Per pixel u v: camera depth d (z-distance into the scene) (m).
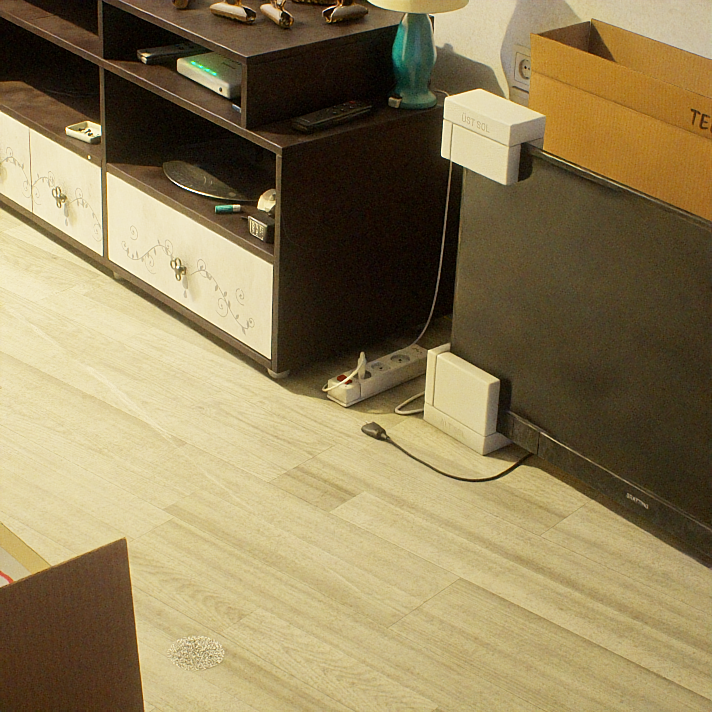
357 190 3.469
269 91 3.379
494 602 2.934
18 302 3.829
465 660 2.795
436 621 2.882
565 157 3.278
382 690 2.722
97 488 3.192
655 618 2.913
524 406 3.262
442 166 3.595
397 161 3.509
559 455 3.226
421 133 3.522
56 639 1.505
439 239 3.671
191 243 3.628
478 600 2.937
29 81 4.230
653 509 3.077
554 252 3.094
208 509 3.146
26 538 3.044
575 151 3.254
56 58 4.345
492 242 3.210
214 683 2.720
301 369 3.615
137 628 2.834
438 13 3.690
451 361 3.346
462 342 3.348
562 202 3.046
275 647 2.805
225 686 2.715
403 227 3.590
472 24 3.621
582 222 3.022
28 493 3.168
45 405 3.445
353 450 3.343
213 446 3.335
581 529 3.137
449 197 3.643
